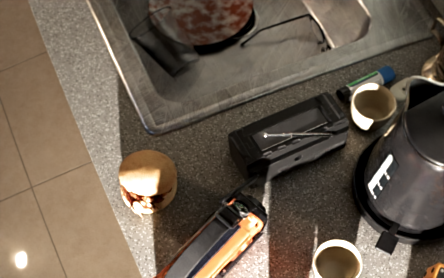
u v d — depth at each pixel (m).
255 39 1.249
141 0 1.267
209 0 1.264
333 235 0.976
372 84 0.978
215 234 0.808
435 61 1.004
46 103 2.015
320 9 1.232
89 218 1.925
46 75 2.040
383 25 1.068
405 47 1.061
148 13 1.259
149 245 0.965
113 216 1.928
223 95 1.025
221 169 0.997
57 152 1.974
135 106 1.016
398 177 0.850
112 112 1.016
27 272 1.880
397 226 0.940
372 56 1.052
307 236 0.975
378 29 1.065
